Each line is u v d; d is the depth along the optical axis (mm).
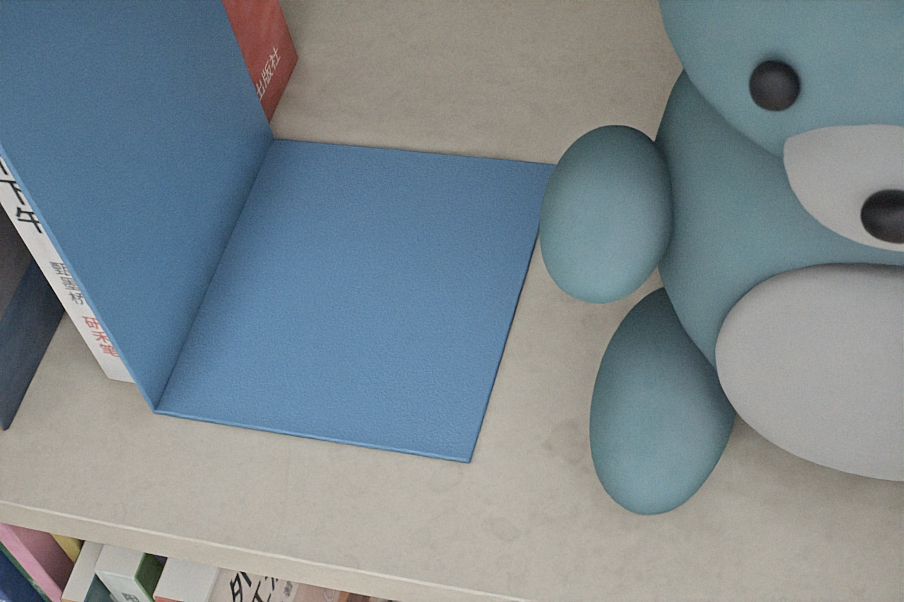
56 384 477
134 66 427
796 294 338
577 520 417
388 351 460
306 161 514
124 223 431
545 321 459
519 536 417
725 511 410
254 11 508
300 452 446
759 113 298
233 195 497
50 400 473
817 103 285
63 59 391
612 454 393
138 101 431
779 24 281
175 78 451
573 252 364
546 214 374
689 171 367
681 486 392
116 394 470
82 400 471
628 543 409
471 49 535
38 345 480
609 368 405
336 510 432
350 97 531
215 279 489
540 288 467
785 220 341
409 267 478
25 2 372
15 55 370
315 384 457
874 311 328
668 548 406
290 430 449
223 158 487
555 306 462
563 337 454
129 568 580
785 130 297
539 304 463
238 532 433
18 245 463
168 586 554
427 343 459
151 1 432
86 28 400
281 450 447
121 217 429
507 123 511
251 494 440
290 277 484
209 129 475
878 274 328
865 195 284
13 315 465
